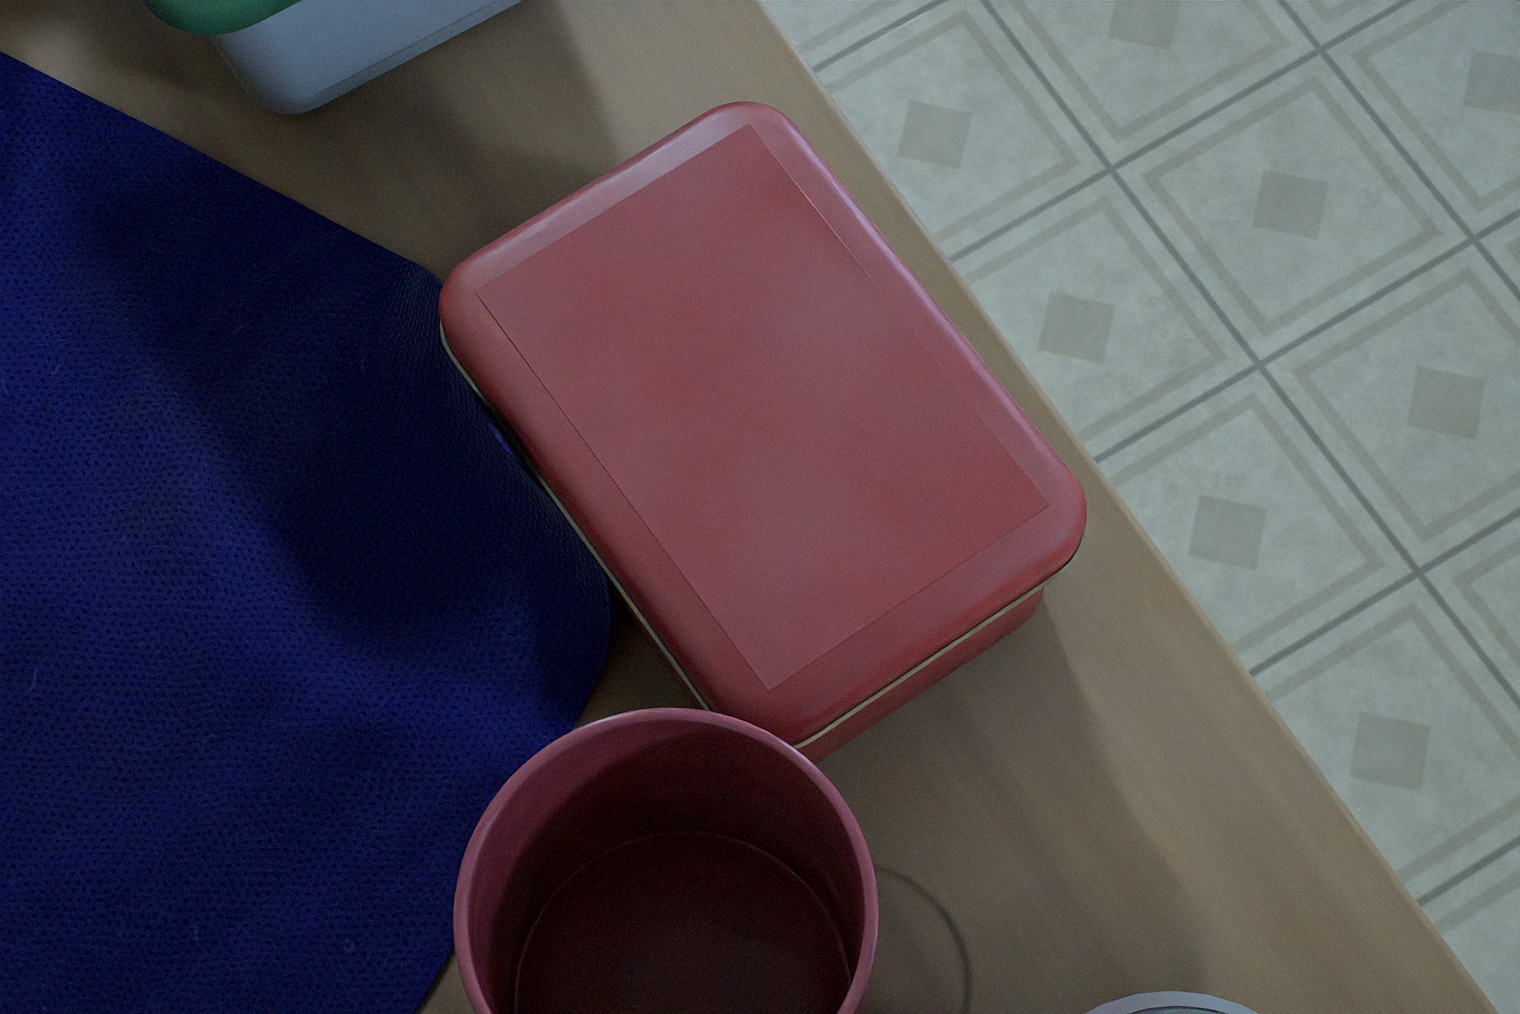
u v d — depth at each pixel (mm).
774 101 673
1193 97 1600
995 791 610
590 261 585
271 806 609
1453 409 1528
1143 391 1533
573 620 619
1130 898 601
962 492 566
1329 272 1559
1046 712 616
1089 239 1568
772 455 569
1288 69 1606
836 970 592
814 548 561
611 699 618
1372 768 1454
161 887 602
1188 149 1588
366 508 634
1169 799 609
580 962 592
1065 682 619
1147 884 602
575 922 596
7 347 649
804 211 589
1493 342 1542
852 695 555
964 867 604
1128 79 1605
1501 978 1414
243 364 645
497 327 580
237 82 676
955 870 604
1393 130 1591
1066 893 602
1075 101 1600
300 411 642
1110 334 1546
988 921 599
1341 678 1472
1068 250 1565
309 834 606
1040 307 1553
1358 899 601
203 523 627
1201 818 607
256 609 619
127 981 595
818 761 606
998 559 561
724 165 594
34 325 650
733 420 572
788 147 595
